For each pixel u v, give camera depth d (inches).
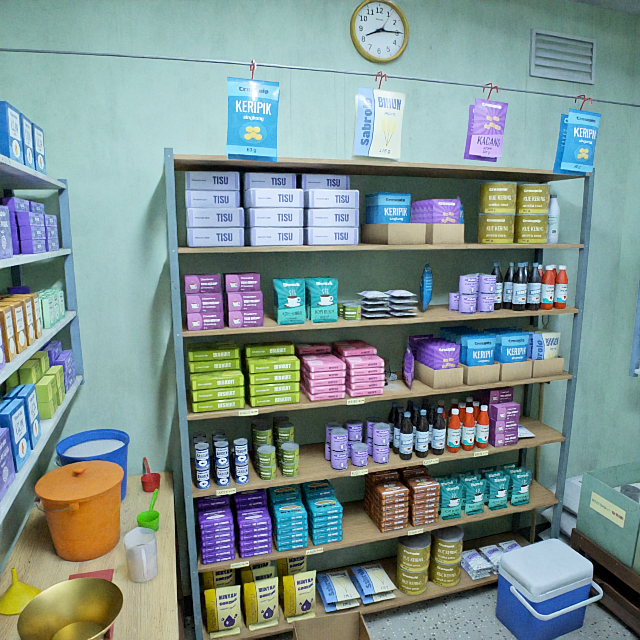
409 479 90.79
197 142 78.58
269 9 77.90
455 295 86.79
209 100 77.93
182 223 80.17
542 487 101.94
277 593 85.03
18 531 67.40
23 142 52.48
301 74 81.18
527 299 88.42
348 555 100.68
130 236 78.28
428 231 80.78
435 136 89.76
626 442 107.72
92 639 40.23
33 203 61.32
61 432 80.54
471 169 78.56
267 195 70.98
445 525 89.85
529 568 86.17
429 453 88.60
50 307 61.39
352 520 91.26
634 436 105.63
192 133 78.12
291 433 82.41
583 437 113.33
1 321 43.93
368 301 79.86
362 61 83.60
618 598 89.95
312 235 74.04
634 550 84.04
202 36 75.89
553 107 95.66
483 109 63.52
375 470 83.44
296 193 72.24
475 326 99.37
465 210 94.14
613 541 88.33
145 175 77.29
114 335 80.27
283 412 91.00
